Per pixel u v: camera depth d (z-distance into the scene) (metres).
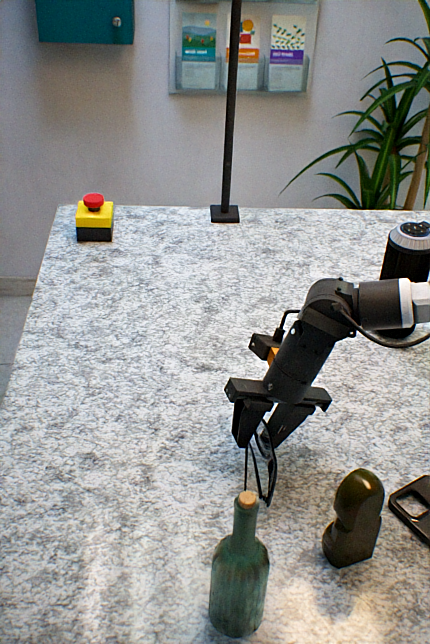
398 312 0.823
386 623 0.800
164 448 0.995
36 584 0.820
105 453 0.983
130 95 2.261
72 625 0.783
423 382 1.129
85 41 2.015
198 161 2.404
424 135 2.102
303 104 2.305
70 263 1.360
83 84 2.233
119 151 2.369
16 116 2.283
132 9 1.989
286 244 1.450
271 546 0.874
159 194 2.469
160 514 0.905
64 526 0.885
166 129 2.332
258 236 1.470
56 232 1.449
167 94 2.264
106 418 1.036
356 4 2.132
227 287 1.318
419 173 2.169
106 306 1.255
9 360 2.381
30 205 2.470
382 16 2.156
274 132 2.357
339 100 2.303
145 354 1.155
